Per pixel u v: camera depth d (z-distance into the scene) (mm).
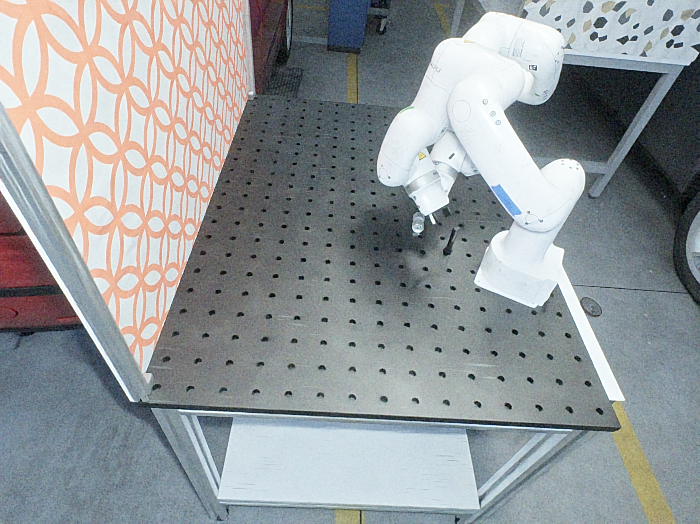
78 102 461
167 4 680
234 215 976
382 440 1204
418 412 688
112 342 539
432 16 4652
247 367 716
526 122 3126
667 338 1848
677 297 2023
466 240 990
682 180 2111
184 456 860
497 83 646
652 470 1449
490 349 784
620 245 2251
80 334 1614
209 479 971
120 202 570
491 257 865
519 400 718
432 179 884
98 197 514
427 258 934
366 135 1272
